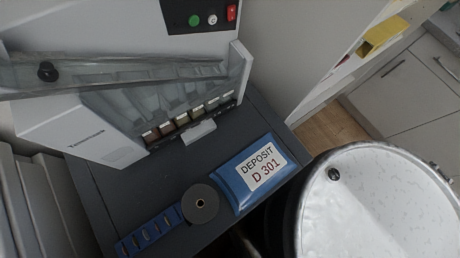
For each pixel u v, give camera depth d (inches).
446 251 20.29
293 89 18.91
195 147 18.67
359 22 10.56
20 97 6.54
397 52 41.87
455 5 36.76
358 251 19.69
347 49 12.06
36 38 6.89
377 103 52.56
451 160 43.03
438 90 38.72
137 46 9.92
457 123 38.52
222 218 16.44
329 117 64.18
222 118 20.13
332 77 28.73
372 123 57.24
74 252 16.99
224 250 46.63
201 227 16.02
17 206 14.14
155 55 11.14
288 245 20.78
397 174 23.49
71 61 7.77
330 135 61.56
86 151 11.32
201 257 45.61
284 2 14.22
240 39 22.23
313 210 20.97
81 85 7.62
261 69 21.87
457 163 42.16
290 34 15.45
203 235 15.80
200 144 18.84
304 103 26.42
